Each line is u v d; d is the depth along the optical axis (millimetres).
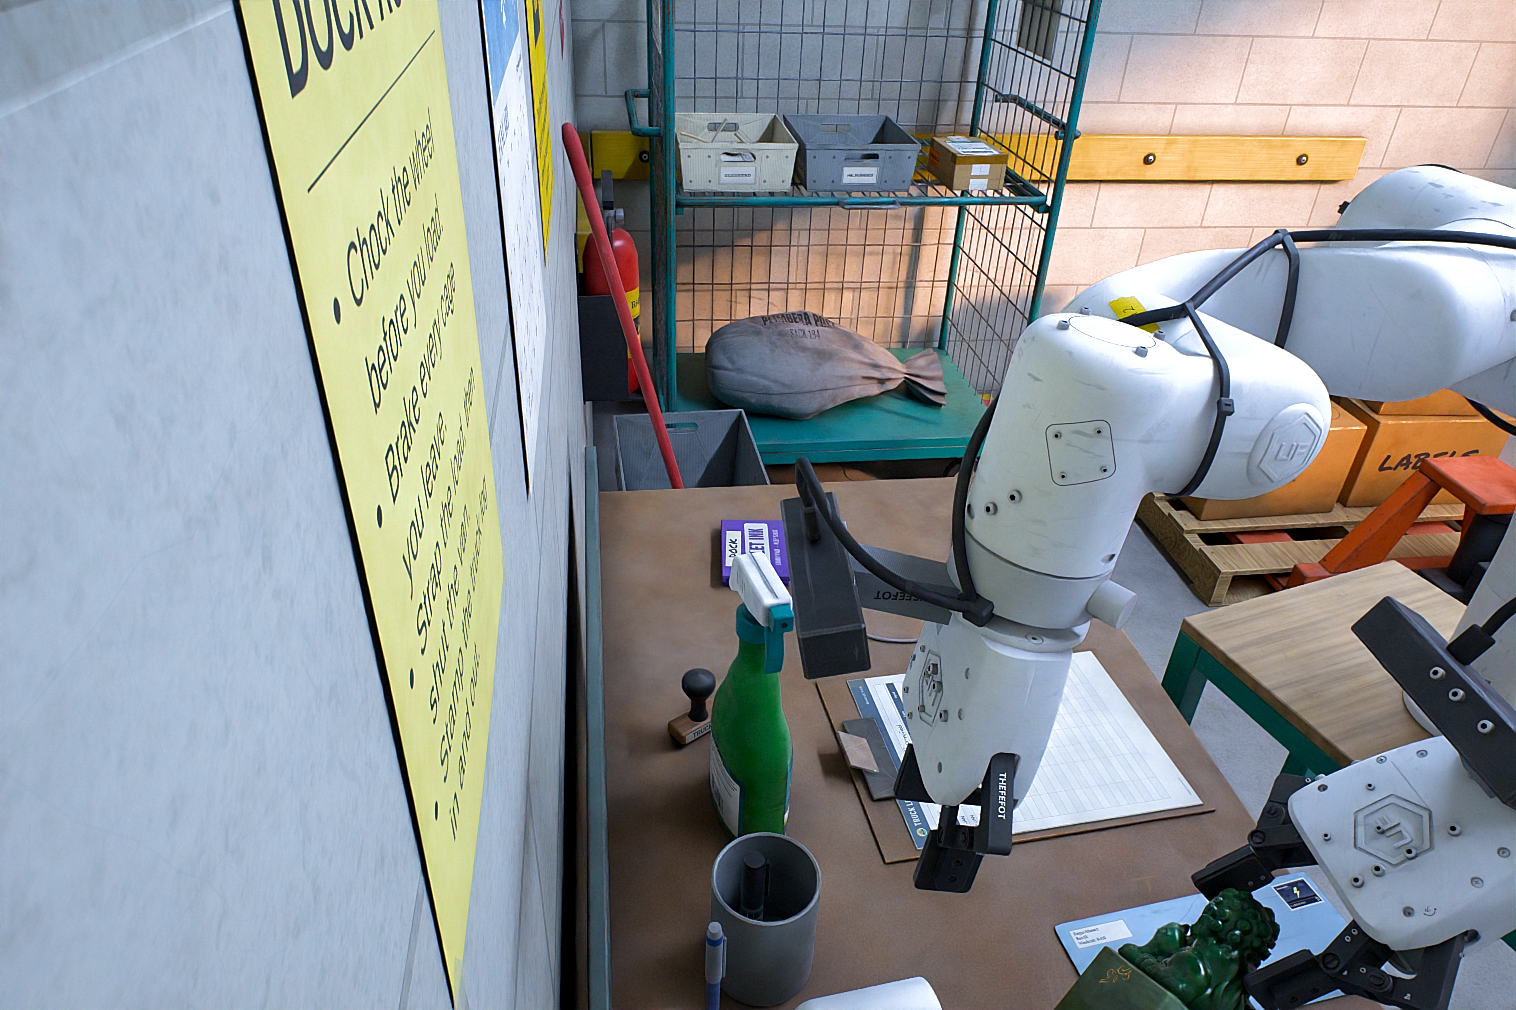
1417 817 539
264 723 148
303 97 179
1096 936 814
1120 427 423
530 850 543
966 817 908
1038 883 859
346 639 195
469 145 420
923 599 469
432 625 275
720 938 644
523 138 716
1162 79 3232
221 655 133
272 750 151
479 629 370
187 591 123
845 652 443
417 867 250
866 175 2547
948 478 1416
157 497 116
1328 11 3191
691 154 2452
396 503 237
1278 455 452
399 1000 225
